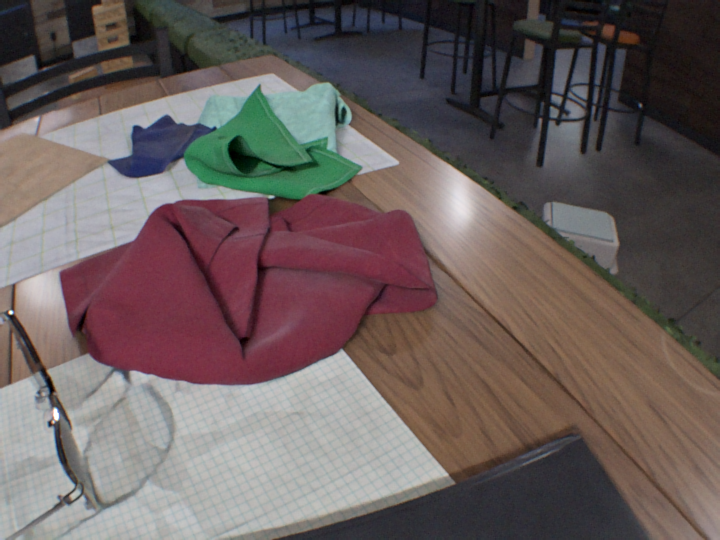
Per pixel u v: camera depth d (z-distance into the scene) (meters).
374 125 0.547
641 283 1.937
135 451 0.237
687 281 1.942
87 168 0.487
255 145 0.484
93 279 0.343
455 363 0.286
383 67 4.183
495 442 0.244
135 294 0.299
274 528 0.209
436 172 0.461
